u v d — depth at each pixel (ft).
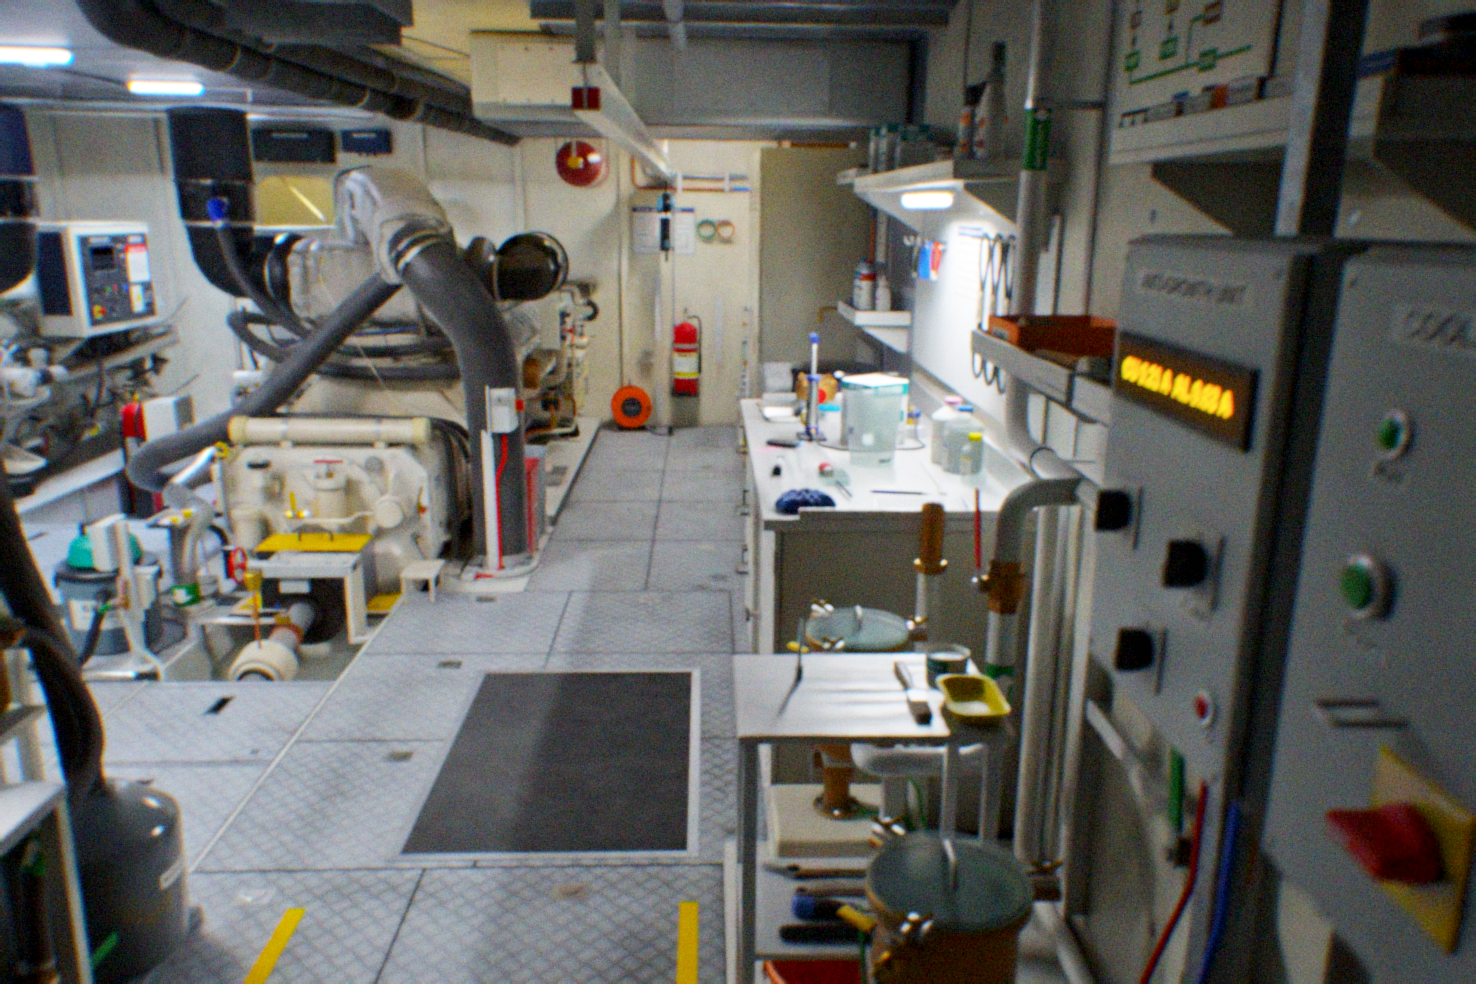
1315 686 1.922
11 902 7.080
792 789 8.252
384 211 14.459
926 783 8.138
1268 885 4.919
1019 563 6.090
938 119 11.846
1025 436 7.187
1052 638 7.891
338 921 8.026
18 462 18.355
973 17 10.331
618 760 10.369
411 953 7.690
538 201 25.062
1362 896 1.791
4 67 17.857
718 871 8.663
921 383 12.710
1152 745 6.167
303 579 13.452
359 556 13.755
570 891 8.385
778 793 8.193
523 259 17.493
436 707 11.434
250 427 14.454
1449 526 1.582
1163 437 2.551
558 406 21.153
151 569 12.462
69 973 5.960
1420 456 1.646
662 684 12.031
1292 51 4.741
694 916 8.106
